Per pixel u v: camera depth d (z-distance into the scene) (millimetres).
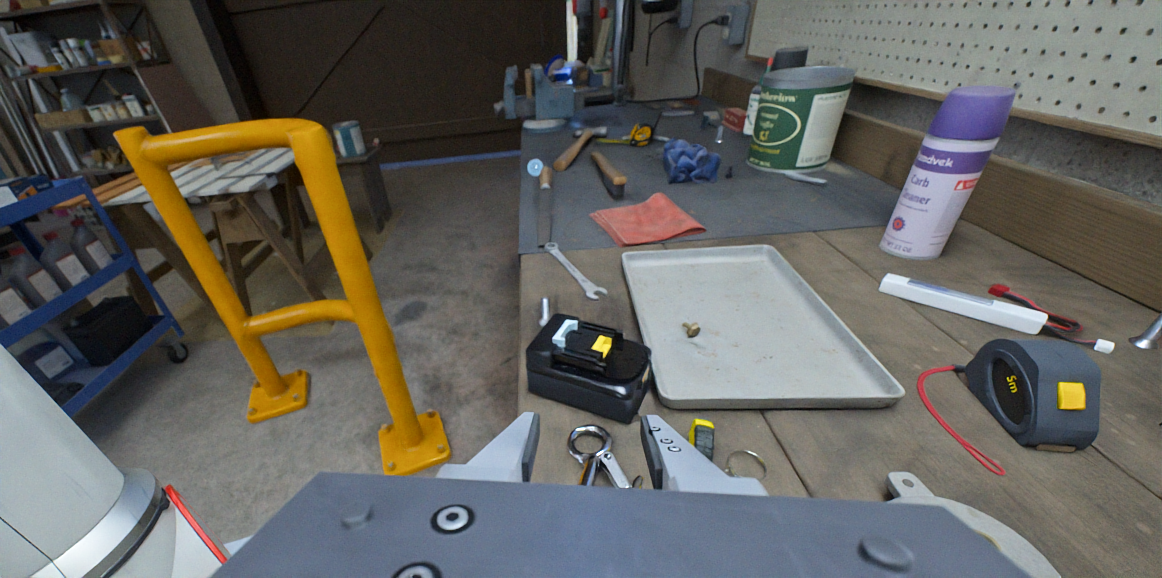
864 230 669
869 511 76
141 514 282
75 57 3672
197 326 2428
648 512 79
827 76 893
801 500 80
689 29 1837
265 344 2211
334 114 4509
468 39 4084
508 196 3600
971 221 649
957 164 519
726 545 70
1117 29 490
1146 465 330
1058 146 573
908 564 63
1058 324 461
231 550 510
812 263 609
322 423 1715
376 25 4052
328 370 1983
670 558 68
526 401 454
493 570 68
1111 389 389
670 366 467
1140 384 389
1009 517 311
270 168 2019
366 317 1198
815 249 639
